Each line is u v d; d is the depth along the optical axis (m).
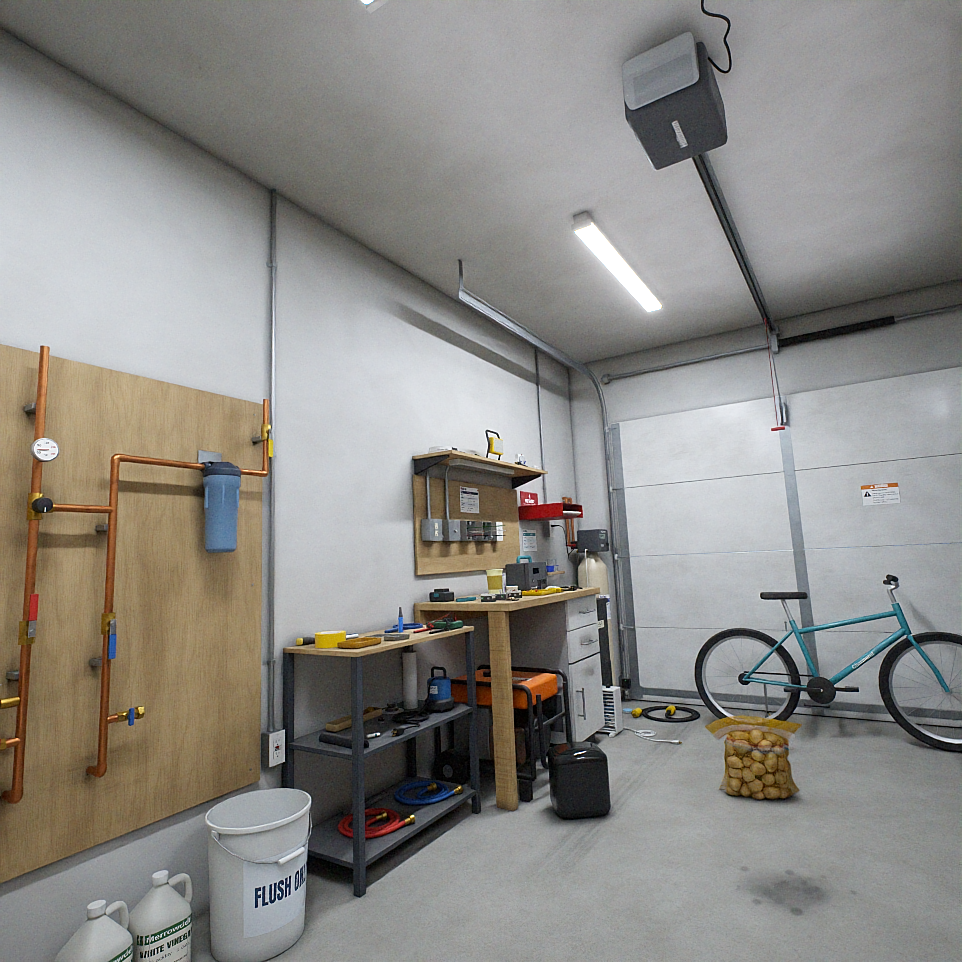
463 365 3.693
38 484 1.614
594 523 4.855
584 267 3.352
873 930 1.714
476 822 2.535
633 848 2.252
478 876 2.103
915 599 3.659
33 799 1.585
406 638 2.400
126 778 1.784
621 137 2.316
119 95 2.003
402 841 2.205
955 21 1.863
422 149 2.333
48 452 1.611
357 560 2.727
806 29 1.868
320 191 2.565
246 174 2.433
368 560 2.788
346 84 2.001
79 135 1.897
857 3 1.786
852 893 1.900
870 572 3.794
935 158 2.531
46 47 1.810
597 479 4.878
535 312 3.940
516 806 2.650
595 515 4.857
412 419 3.194
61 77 1.870
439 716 2.545
